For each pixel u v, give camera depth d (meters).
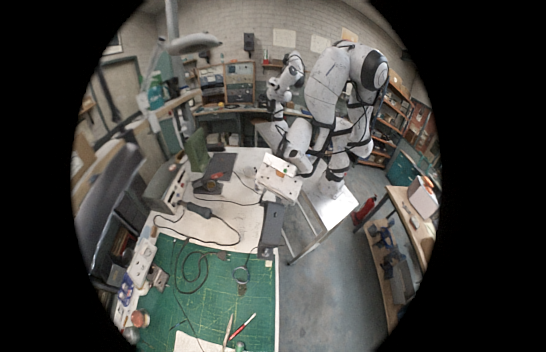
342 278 0.887
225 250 0.421
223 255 0.396
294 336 0.598
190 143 0.568
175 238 0.416
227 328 0.229
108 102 0.120
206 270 0.362
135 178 1.025
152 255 0.307
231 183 0.660
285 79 0.583
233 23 1.158
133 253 0.298
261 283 0.345
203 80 1.581
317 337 0.550
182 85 0.606
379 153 1.902
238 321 0.255
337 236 1.231
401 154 1.460
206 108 1.816
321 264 1.038
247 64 1.444
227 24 1.162
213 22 1.111
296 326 0.660
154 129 0.314
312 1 0.769
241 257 0.407
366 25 0.690
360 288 0.751
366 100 0.248
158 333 0.161
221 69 1.486
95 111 0.456
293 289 0.905
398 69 0.861
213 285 0.329
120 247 0.718
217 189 0.611
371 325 0.426
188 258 0.381
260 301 0.303
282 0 0.855
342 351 0.375
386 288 0.516
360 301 0.656
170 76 1.436
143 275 0.254
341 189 0.651
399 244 0.900
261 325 0.248
